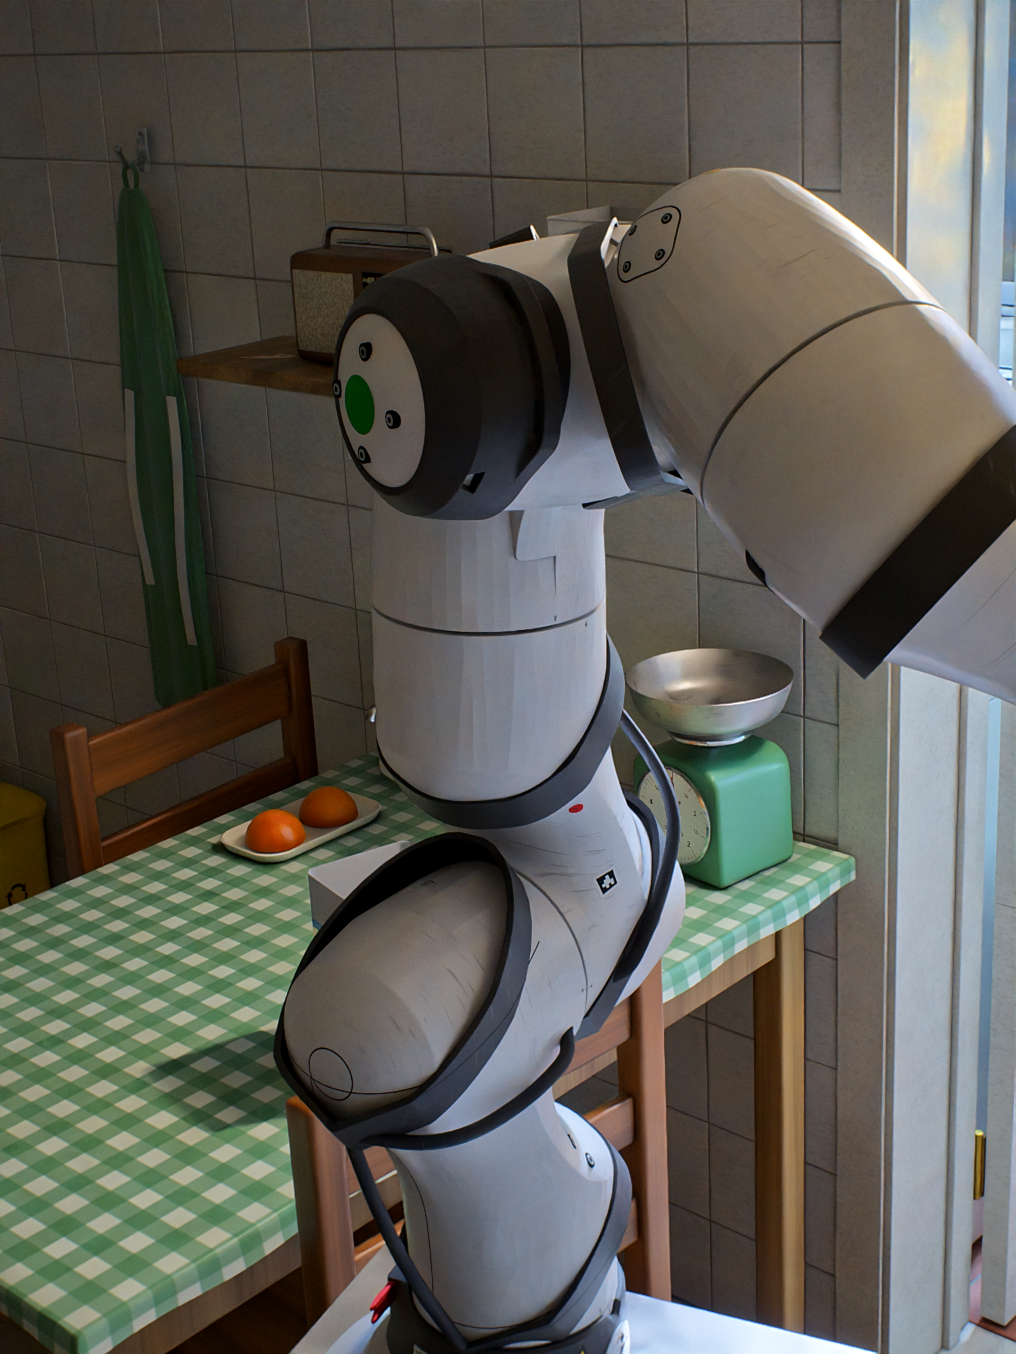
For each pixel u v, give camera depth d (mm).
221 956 2180
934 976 2440
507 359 752
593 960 992
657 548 2430
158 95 2810
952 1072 2518
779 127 2150
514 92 2380
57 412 3185
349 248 2497
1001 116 2179
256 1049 1988
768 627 2350
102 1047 2006
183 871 2393
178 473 2929
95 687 3331
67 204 3018
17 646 3457
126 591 3195
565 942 979
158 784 3286
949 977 2470
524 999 949
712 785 2236
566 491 810
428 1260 1036
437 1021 914
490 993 925
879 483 657
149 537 3030
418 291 769
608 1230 1042
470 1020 924
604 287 734
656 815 2320
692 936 2170
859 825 2334
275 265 2746
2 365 3251
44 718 3463
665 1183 1941
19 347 3205
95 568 3235
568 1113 1065
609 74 2280
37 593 3369
